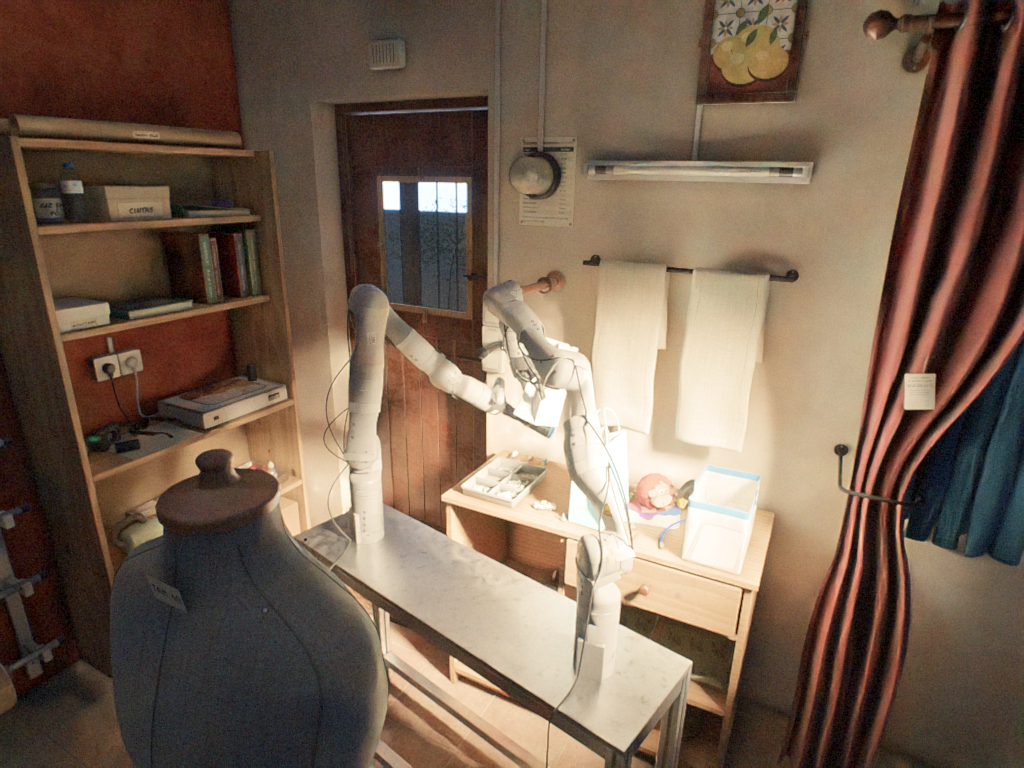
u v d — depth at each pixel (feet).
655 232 6.223
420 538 5.978
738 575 5.314
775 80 5.338
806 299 5.744
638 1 5.703
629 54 5.869
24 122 5.552
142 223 6.559
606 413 6.630
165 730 1.903
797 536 6.403
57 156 6.461
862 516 5.234
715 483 6.009
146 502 7.981
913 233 4.546
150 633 1.956
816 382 5.904
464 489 6.552
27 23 6.055
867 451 5.092
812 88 5.261
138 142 6.489
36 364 6.032
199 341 8.381
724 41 5.435
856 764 5.968
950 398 4.657
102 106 6.806
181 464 8.392
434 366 5.622
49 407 6.150
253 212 7.946
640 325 6.219
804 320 5.803
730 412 6.048
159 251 7.633
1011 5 3.899
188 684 1.871
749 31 5.325
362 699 1.923
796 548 6.443
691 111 5.756
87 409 7.202
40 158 6.325
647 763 6.394
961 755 6.227
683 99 5.760
